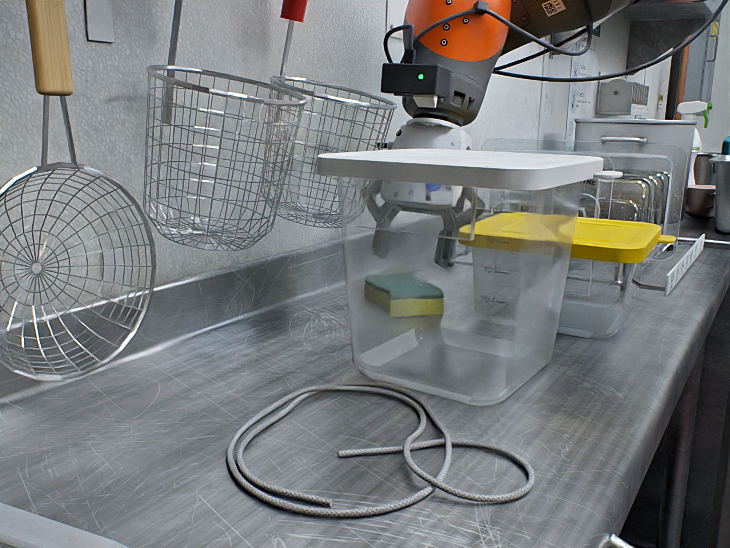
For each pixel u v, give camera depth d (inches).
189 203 27.79
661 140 58.78
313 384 23.30
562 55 67.30
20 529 15.00
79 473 17.33
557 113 68.31
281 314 31.32
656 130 58.57
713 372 54.99
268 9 30.36
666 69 117.58
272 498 16.03
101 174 19.86
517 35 37.18
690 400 49.57
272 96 29.06
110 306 24.34
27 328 21.74
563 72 68.28
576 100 73.16
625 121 58.86
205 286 28.26
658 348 27.75
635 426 20.66
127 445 18.82
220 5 27.89
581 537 15.17
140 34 24.75
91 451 18.45
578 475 17.73
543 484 17.26
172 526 15.20
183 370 24.32
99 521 15.34
